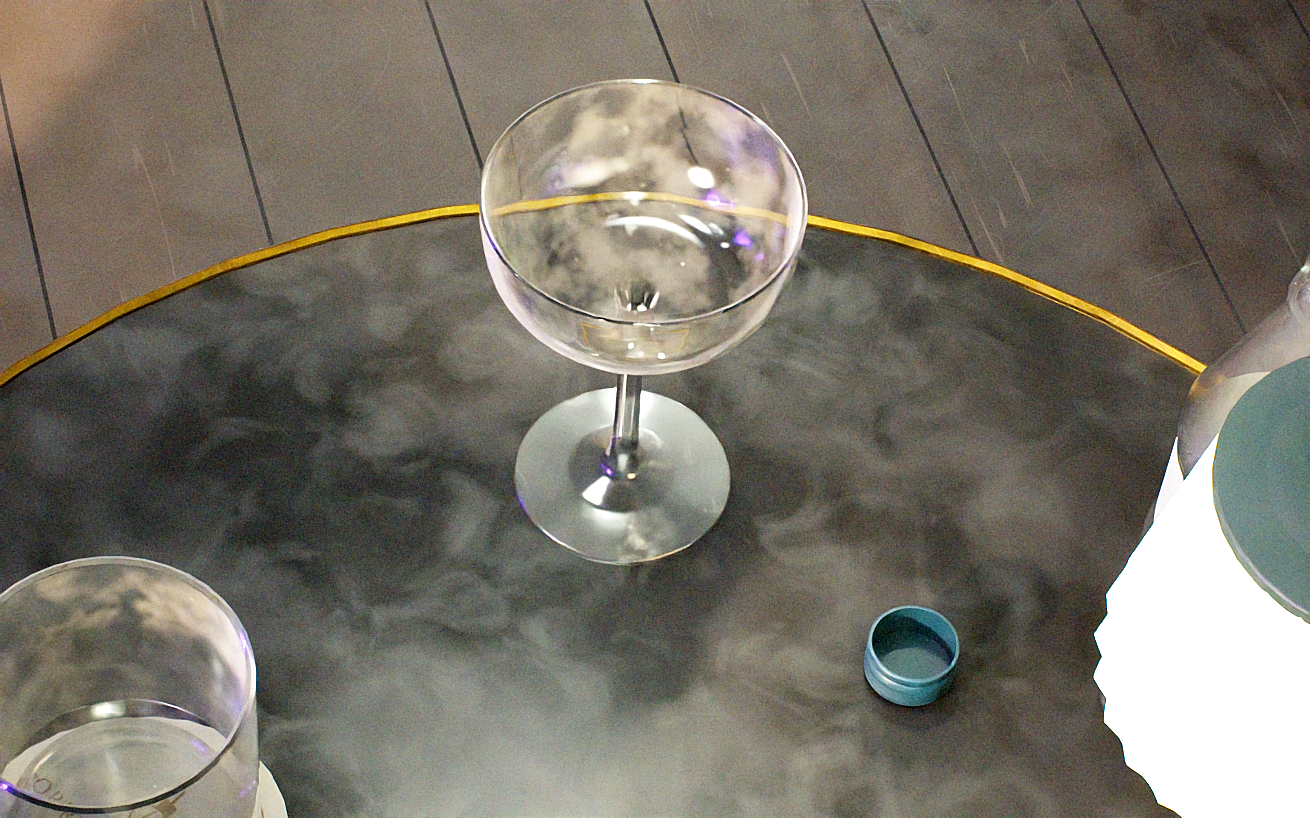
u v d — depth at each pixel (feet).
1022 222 5.539
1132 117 5.706
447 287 3.532
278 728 3.174
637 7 5.806
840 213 5.528
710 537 3.345
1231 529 2.322
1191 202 5.589
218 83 5.636
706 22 5.792
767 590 3.308
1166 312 5.432
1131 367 3.516
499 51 5.720
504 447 3.402
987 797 3.170
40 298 5.317
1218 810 2.437
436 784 3.145
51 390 3.415
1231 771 2.406
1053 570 3.343
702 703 3.220
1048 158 5.634
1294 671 2.326
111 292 5.333
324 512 3.338
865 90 5.710
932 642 3.269
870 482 3.400
